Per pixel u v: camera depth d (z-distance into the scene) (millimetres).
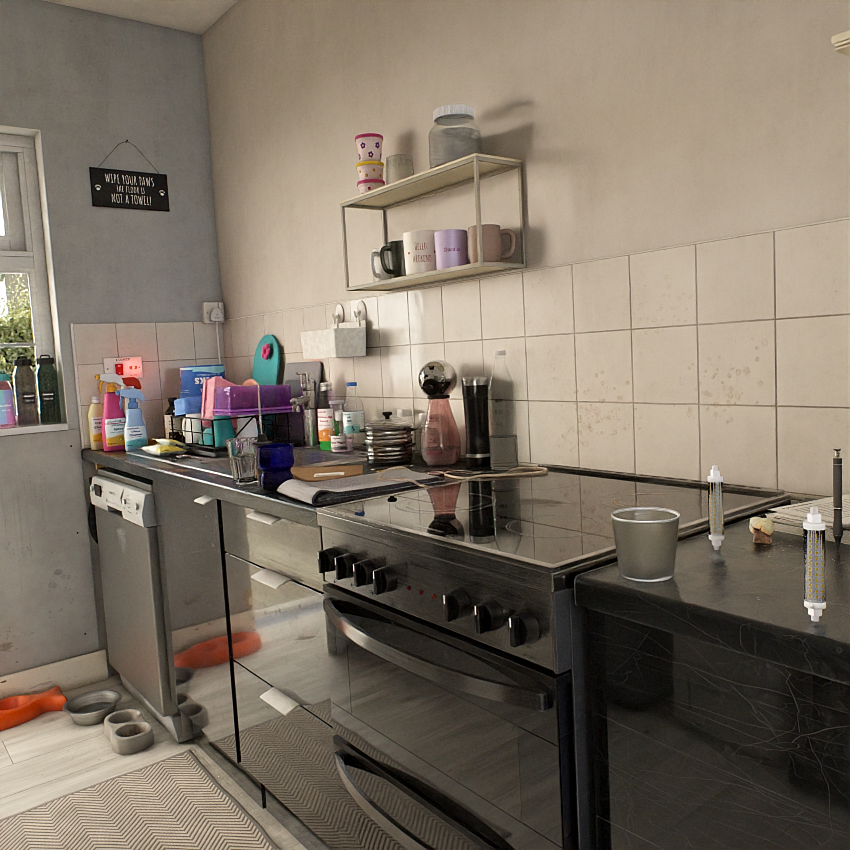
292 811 1789
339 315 2489
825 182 1276
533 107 1767
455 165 1775
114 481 2657
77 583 2926
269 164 2798
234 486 1841
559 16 1682
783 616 801
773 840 818
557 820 1006
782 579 922
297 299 2730
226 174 3092
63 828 2020
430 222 2102
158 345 3083
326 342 2333
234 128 2995
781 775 804
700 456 1504
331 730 1597
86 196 2903
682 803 907
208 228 3200
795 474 1357
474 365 2004
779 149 1331
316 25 2459
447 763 1226
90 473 2949
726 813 861
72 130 2865
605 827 1007
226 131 3054
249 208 2959
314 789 1687
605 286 1645
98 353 2943
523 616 1000
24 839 1982
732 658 836
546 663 997
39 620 2849
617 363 1640
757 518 1107
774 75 1326
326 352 2342
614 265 1621
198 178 3166
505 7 1806
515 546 1085
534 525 1206
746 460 1428
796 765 790
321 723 1630
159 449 2499
